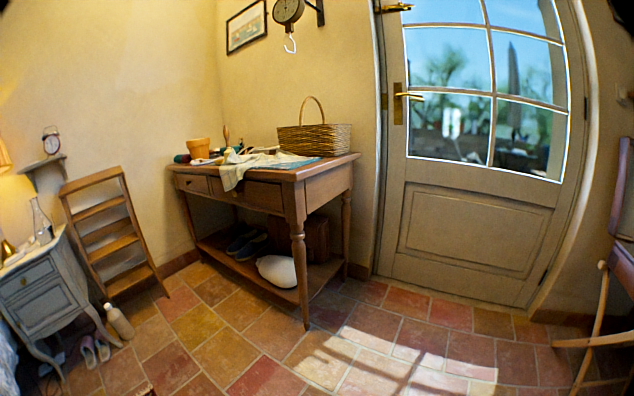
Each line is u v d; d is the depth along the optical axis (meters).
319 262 1.055
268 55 0.996
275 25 0.891
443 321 0.809
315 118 0.995
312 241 0.969
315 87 0.928
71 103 0.520
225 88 1.285
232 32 1.058
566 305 0.447
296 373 0.673
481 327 0.704
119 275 0.890
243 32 1.014
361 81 0.797
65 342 0.492
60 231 0.499
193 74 1.123
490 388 0.416
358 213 1.052
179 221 1.288
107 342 0.615
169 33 0.860
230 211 1.672
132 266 1.006
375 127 0.846
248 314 0.977
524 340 0.527
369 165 0.928
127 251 0.974
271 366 0.702
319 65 0.869
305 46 0.862
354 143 0.931
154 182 1.089
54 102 0.424
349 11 0.673
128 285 0.816
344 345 0.788
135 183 0.980
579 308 0.381
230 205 1.662
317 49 0.838
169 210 1.211
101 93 0.659
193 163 0.893
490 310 0.776
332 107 0.923
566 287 0.450
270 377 0.653
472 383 0.473
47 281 0.359
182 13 0.860
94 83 0.600
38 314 0.284
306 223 0.975
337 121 0.936
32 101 0.296
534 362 0.400
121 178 0.782
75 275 0.525
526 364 0.417
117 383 0.455
